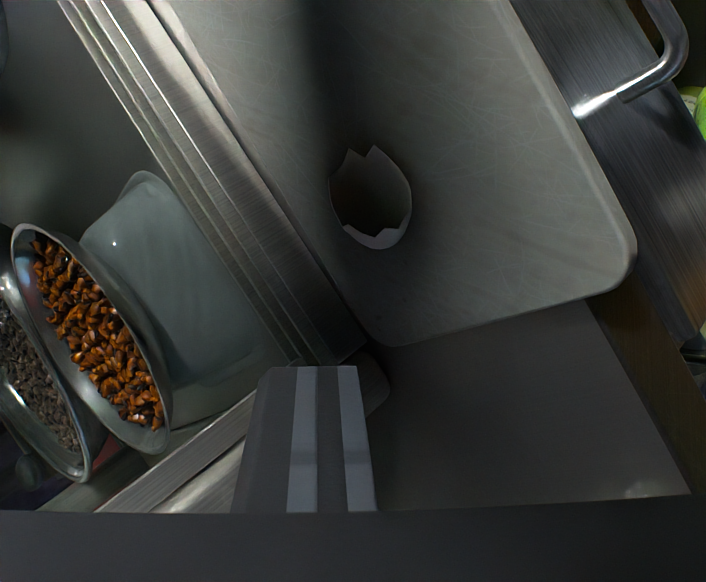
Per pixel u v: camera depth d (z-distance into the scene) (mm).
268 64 289
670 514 51
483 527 51
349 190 285
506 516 52
